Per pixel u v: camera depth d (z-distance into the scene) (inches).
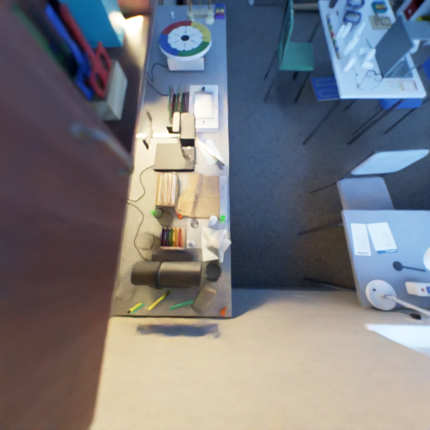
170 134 34.01
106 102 15.75
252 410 13.57
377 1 66.29
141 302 33.95
